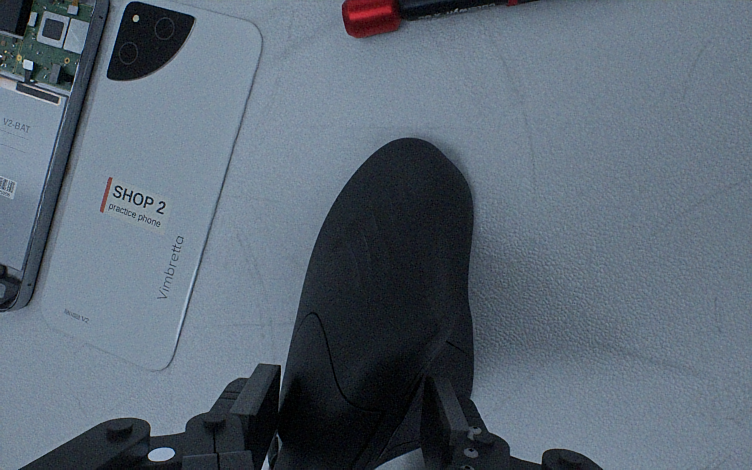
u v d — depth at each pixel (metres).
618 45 0.170
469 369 0.172
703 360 0.164
